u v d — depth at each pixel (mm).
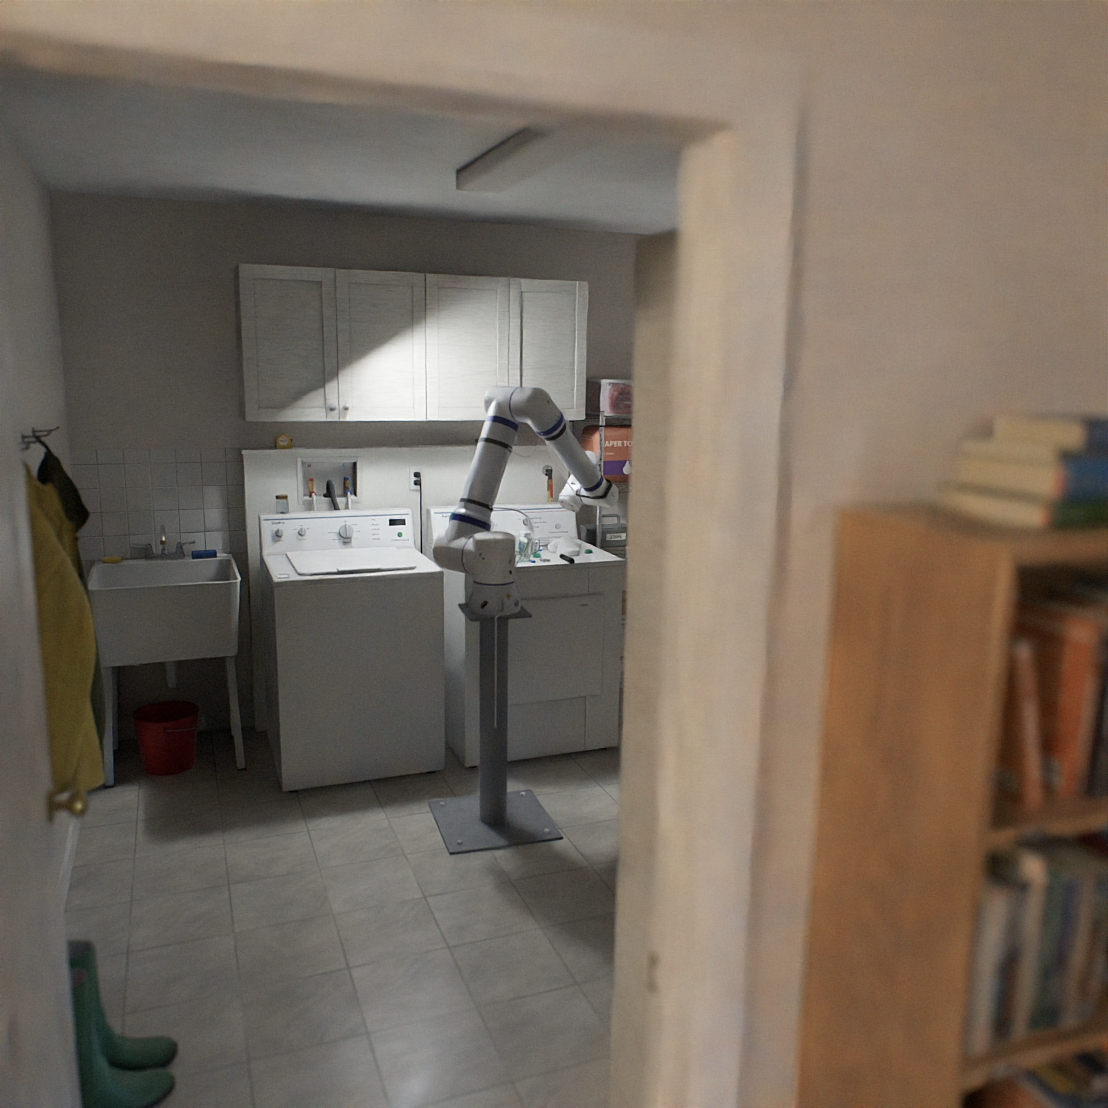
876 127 1128
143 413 4335
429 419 4492
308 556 4202
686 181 1170
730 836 1230
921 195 1168
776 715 1235
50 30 817
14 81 2437
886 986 1154
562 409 4725
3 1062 1393
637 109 1018
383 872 3415
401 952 2954
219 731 4679
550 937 3046
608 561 4313
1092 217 1273
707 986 1265
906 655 1090
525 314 4576
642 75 1002
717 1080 1299
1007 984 1113
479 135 2925
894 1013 1143
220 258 4332
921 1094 1107
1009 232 1228
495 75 951
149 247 4221
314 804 3928
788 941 1314
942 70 1147
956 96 1160
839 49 1092
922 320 1203
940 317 1213
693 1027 1281
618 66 991
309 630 3891
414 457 4719
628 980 2055
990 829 1030
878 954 1164
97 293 4180
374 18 897
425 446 4762
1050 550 972
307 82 940
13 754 1563
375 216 4543
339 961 2905
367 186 3814
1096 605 1158
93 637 2639
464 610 3614
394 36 907
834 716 1218
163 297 4277
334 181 3720
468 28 929
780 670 1224
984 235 1214
